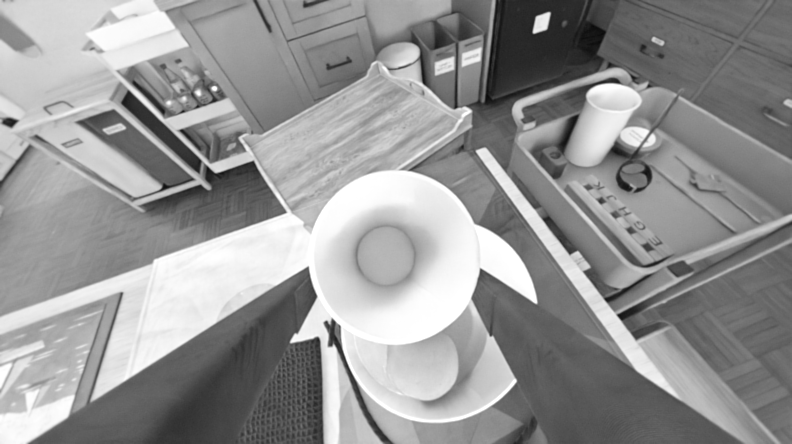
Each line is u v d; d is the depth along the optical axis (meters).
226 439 0.065
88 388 0.374
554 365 0.068
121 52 1.116
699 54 1.161
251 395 0.076
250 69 1.207
